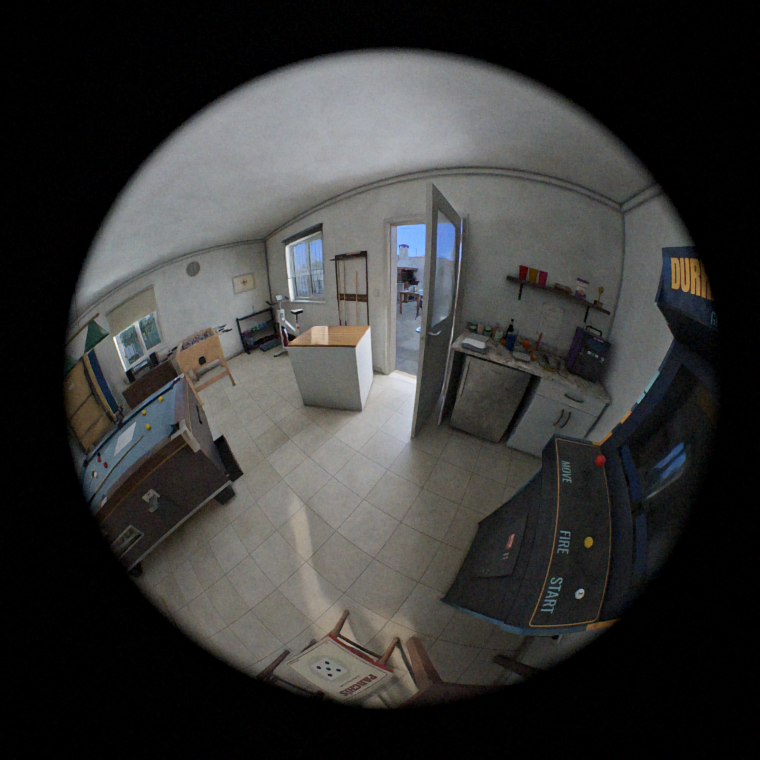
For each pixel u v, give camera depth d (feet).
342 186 4.528
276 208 5.117
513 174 2.328
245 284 9.889
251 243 8.783
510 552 1.337
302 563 2.383
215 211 2.919
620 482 0.647
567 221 2.346
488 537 2.263
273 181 2.900
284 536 2.841
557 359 3.929
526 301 4.350
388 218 5.190
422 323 3.794
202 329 8.128
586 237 2.216
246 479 3.894
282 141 1.253
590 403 2.939
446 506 3.779
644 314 1.303
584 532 0.593
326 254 7.463
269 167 2.086
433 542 3.024
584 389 2.882
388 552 2.856
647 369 1.302
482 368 4.483
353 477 4.499
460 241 4.497
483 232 4.024
